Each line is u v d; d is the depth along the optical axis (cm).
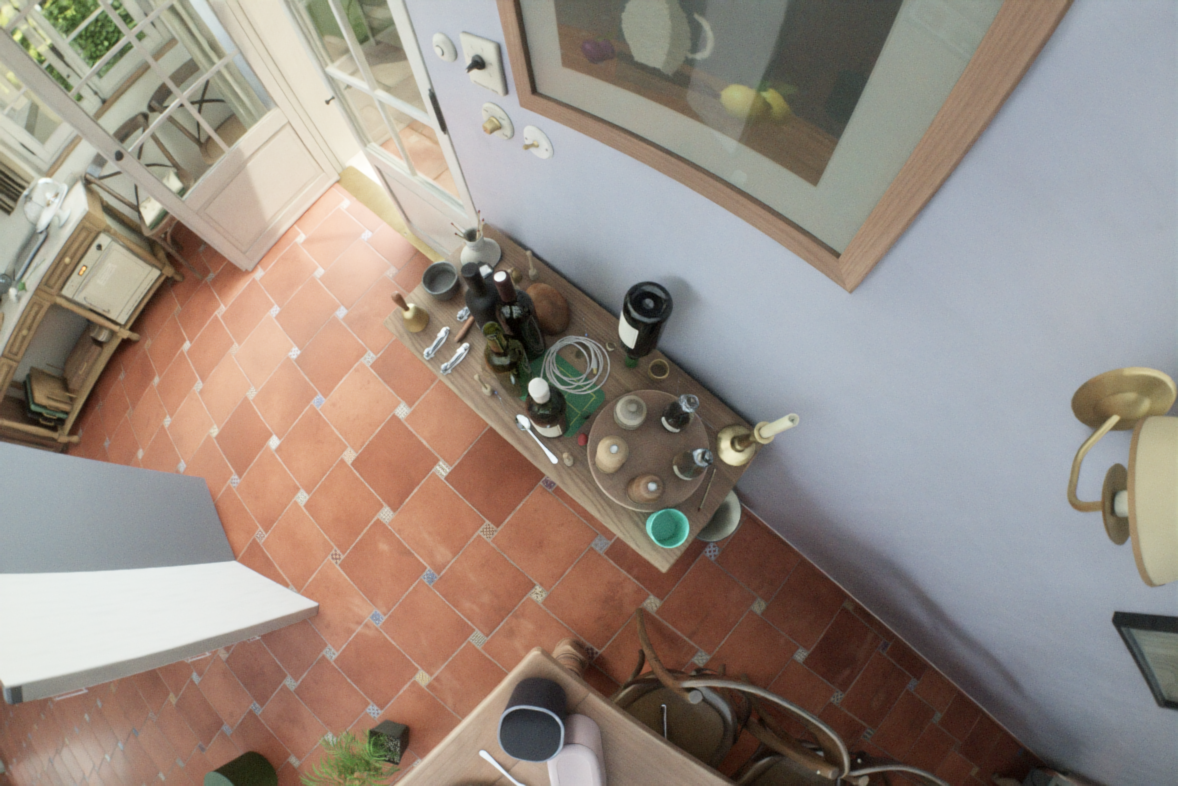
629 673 150.4
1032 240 22.9
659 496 69.6
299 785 129.8
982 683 108.0
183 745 127.7
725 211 49.7
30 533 59.4
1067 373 27.0
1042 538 43.1
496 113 62.2
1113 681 41.0
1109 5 6.8
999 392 36.3
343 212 201.0
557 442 92.0
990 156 21.3
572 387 94.6
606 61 39.9
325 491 166.0
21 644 34.1
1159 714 29.1
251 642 147.3
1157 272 14.3
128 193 153.8
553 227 86.4
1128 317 18.5
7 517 52.7
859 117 27.2
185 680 138.5
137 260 157.5
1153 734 31.9
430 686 147.4
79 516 81.9
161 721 129.7
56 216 110.8
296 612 133.7
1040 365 29.5
